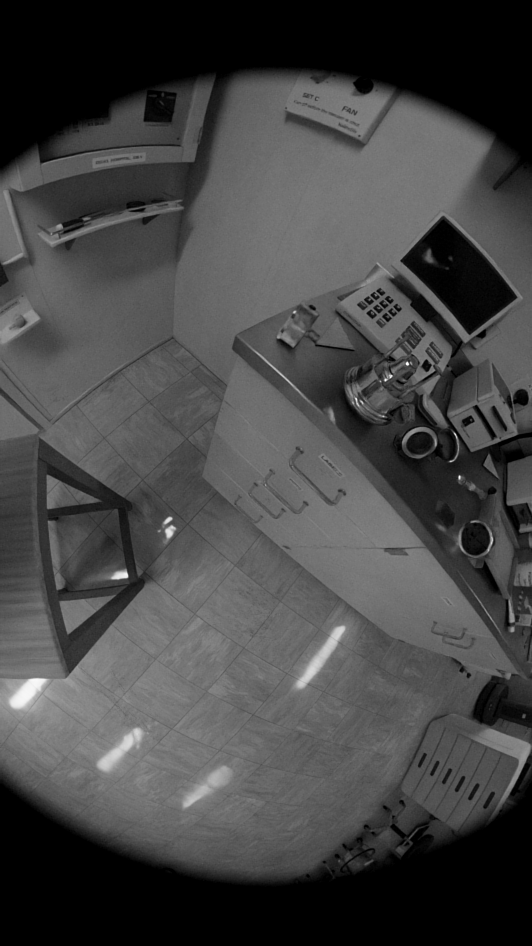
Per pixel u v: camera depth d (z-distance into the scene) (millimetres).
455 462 405
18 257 281
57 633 232
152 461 1069
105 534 911
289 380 298
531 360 359
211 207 523
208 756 738
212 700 859
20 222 214
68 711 586
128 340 989
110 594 750
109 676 733
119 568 898
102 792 441
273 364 296
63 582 781
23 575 221
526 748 504
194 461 1143
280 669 1013
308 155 286
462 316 358
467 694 1429
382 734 1062
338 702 1050
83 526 880
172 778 623
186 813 534
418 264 338
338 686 1080
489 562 345
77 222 305
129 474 1015
